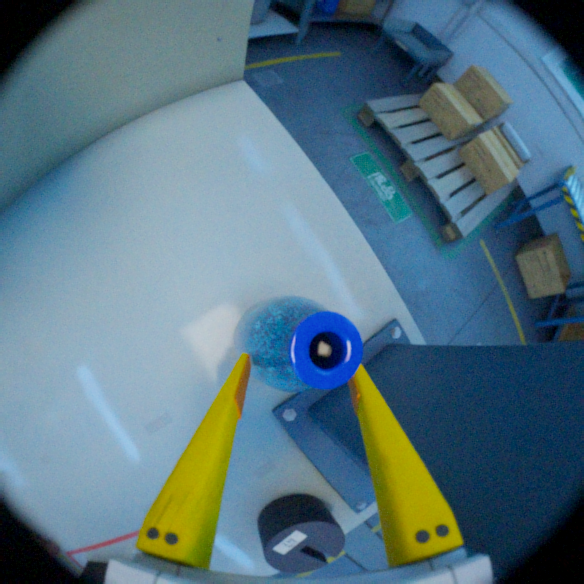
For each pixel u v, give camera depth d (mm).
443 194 1300
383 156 1415
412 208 1395
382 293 358
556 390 90
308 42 1514
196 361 291
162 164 318
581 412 65
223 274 315
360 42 1670
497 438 98
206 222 320
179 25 206
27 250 253
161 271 298
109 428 250
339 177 1314
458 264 1414
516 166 1324
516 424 96
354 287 350
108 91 237
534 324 1554
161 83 285
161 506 58
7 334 227
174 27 205
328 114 1385
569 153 1075
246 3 217
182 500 62
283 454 294
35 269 254
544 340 1582
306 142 1310
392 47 1779
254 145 353
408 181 1420
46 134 217
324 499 293
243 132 353
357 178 1340
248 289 319
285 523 225
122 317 278
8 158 189
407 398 195
